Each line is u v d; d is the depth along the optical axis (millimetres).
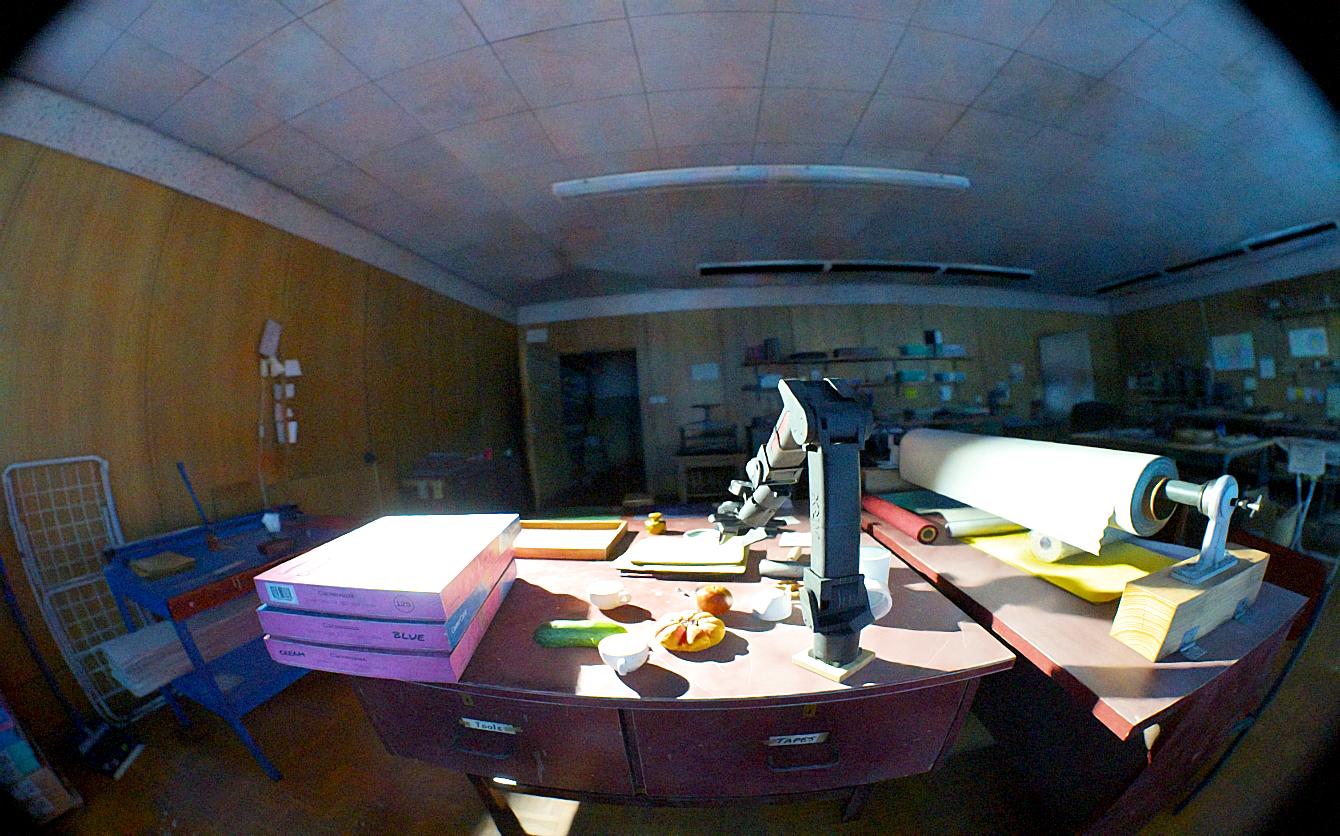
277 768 686
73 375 715
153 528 1055
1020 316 4537
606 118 1640
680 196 2568
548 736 512
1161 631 267
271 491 1758
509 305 4979
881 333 4777
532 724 513
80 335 725
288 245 1806
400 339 2970
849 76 1249
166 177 903
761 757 482
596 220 2891
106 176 598
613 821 725
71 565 627
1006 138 1471
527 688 489
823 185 2246
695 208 2766
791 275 4471
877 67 1152
